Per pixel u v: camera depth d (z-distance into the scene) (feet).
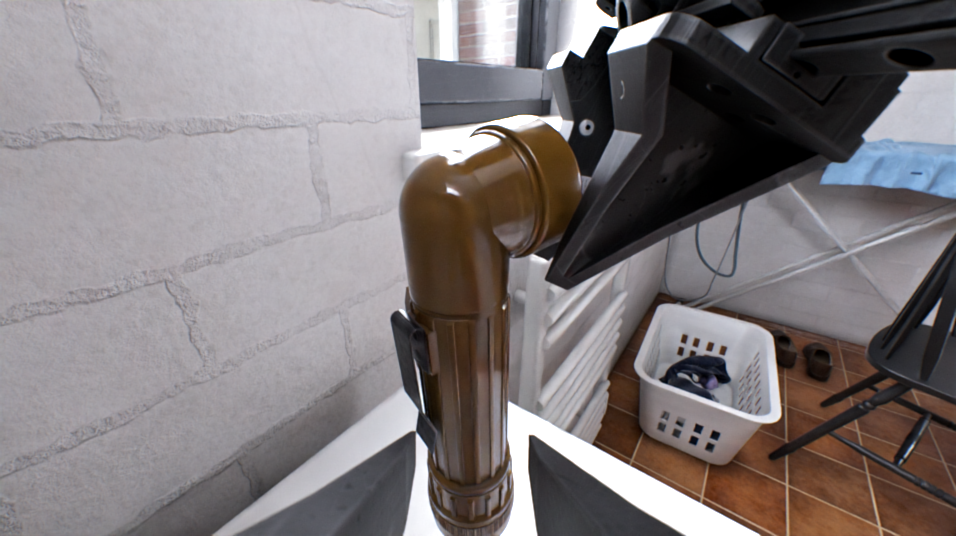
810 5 0.267
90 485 0.740
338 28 0.906
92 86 0.606
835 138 0.279
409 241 0.397
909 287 5.116
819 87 0.263
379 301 1.253
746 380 4.465
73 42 0.578
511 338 2.200
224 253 0.830
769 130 0.316
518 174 0.380
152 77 0.661
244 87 0.779
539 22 2.585
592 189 0.385
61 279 0.634
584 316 3.370
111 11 0.601
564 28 2.795
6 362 0.607
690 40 0.247
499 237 0.391
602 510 0.200
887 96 0.268
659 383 3.764
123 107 0.641
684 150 0.367
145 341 0.753
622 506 0.204
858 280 5.418
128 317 0.721
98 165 0.635
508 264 0.431
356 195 1.071
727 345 4.864
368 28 0.969
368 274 1.184
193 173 0.746
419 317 0.446
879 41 0.201
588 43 0.458
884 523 3.328
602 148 0.495
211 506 0.957
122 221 0.678
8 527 0.659
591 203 0.380
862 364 5.260
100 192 0.645
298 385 1.078
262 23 0.775
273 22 0.791
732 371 4.872
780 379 5.017
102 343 0.699
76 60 0.585
